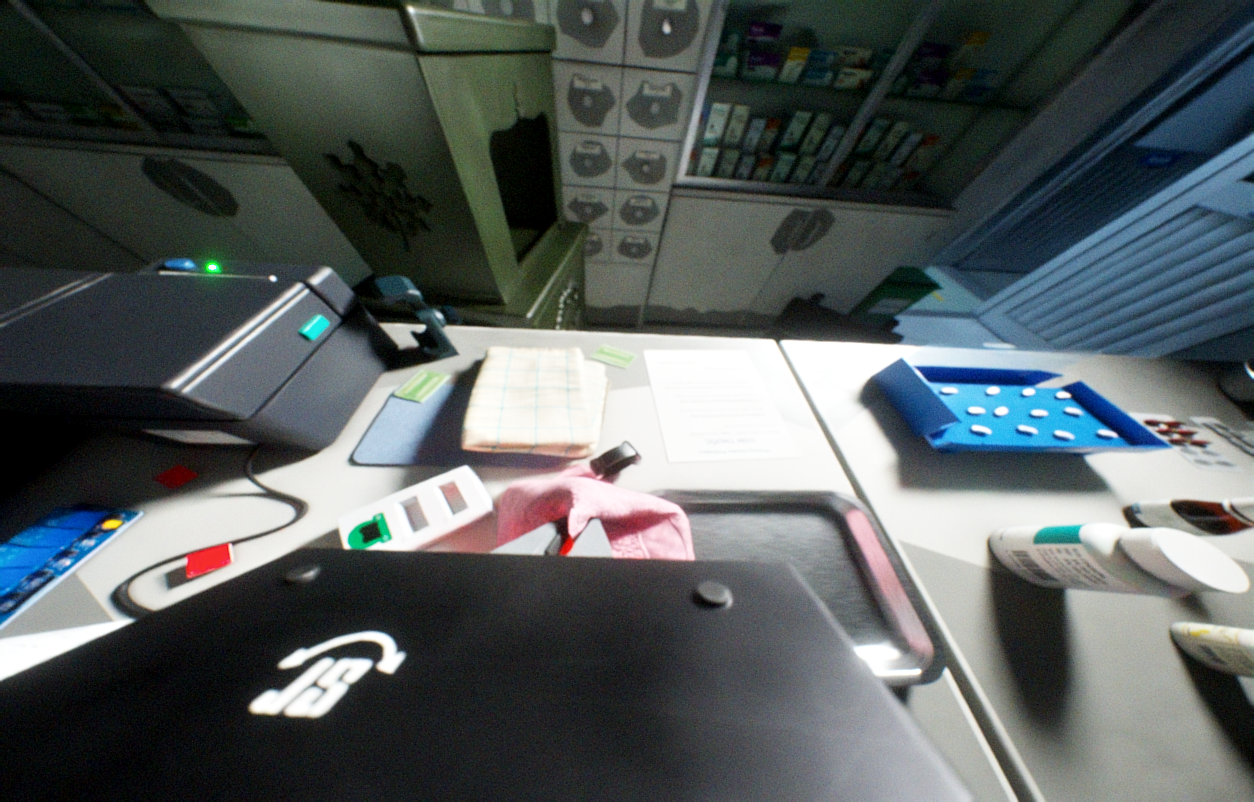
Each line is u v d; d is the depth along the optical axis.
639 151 0.999
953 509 0.295
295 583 0.068
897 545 0.268
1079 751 0.193
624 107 0.899
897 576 0.235
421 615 0.057
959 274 2.721
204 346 0.193
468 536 0.248
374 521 0.229
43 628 0.195
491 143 0.630
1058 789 0.182
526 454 0.295
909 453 0.334
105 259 1.403
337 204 0.408
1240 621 0.249
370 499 0.261
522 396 0.304
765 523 0.271
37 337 0.188
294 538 0.238
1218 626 0.245
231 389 0.202
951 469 0.324
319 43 0.270
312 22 0.253
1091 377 0.447
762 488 0.294
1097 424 0.340
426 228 0.422
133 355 0.184
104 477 0.257
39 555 0.211
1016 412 0.343
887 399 0.385
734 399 0.366
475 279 0.499
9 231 1.278
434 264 0.481
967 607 0.241
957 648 0.223
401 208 0.400
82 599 0.205
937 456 0.334
